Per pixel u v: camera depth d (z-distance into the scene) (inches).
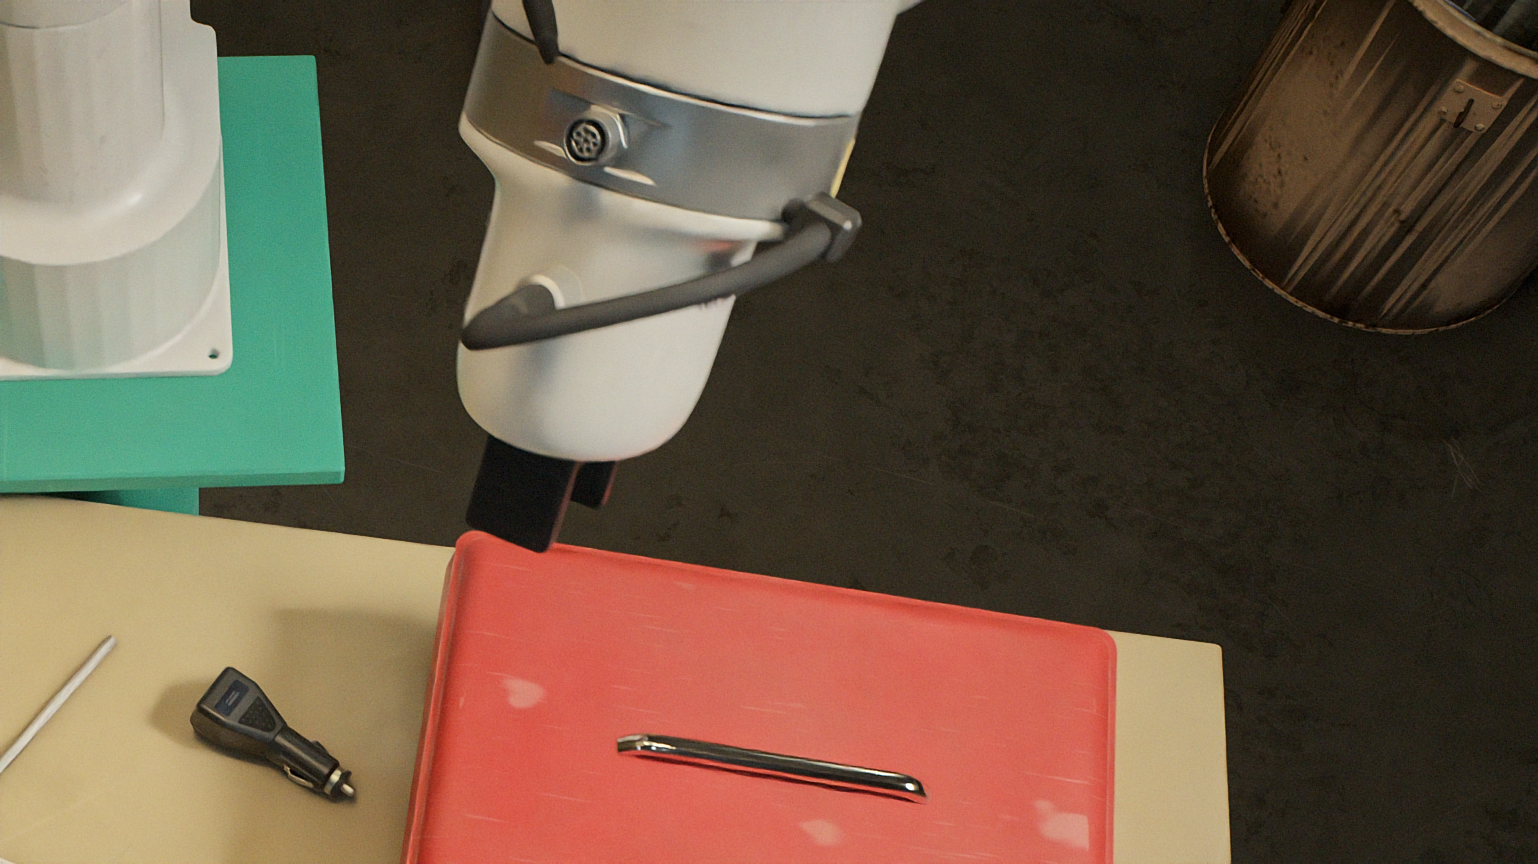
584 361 16.83
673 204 16.06
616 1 15.50
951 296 74.57
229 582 34.52
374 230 75.05
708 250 16.58
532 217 16.51
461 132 17.14
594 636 30.62
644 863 29.30
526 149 16.32
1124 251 75.48
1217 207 75.80
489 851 29.31
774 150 15.97
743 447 72.01
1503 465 72.46
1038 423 72.66
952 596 70.02
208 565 34.63
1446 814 67.46
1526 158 66.24
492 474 18.18
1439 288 72.10
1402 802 67.58
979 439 72.36
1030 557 70.65
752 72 15.56
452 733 30.03
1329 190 70.68
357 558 34.74
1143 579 70.44
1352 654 69.56
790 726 30.15
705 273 16.81
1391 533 71.34
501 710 30.13
